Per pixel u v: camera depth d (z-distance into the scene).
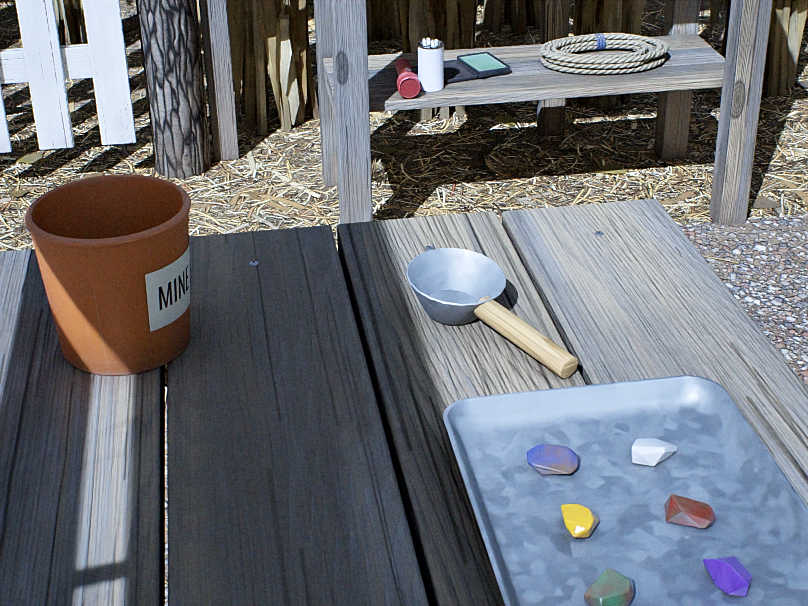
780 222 2.709
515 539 0.681
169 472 0.742
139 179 0.860
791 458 0.744
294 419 0.787
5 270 0.964
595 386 0.777
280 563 0.671
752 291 2.450
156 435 0.774
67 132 2.854
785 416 0.781
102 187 0.862
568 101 3.365
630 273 0.945
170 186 0.848
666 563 0.662
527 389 0.812
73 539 0.691
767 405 0.792
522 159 3.033
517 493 0.715
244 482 0.732
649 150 3.070
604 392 0.779
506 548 0.674
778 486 0.698
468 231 1.009
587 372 0.831
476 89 2.577
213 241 1.001
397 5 3.895
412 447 0.759
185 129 2.917
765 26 2.505
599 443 0.755
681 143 3.001
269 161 3.046
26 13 2.718
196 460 0.751
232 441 0.767
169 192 0.851
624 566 0.661
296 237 1.005
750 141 2.619
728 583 0.639
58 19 3.693
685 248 0.978
